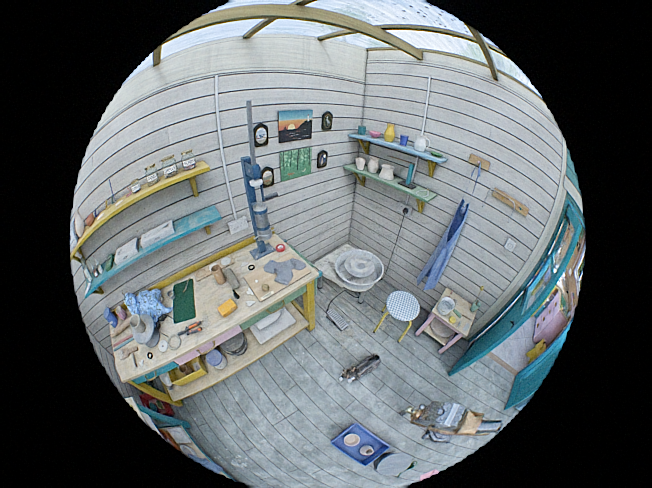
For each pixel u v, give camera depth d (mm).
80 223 327
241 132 1054
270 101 1055
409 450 818
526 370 894
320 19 431
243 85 871
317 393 1365
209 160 1007
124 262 691
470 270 1466
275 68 919
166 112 643
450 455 557
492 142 925
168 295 1049
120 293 809
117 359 495
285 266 1329
